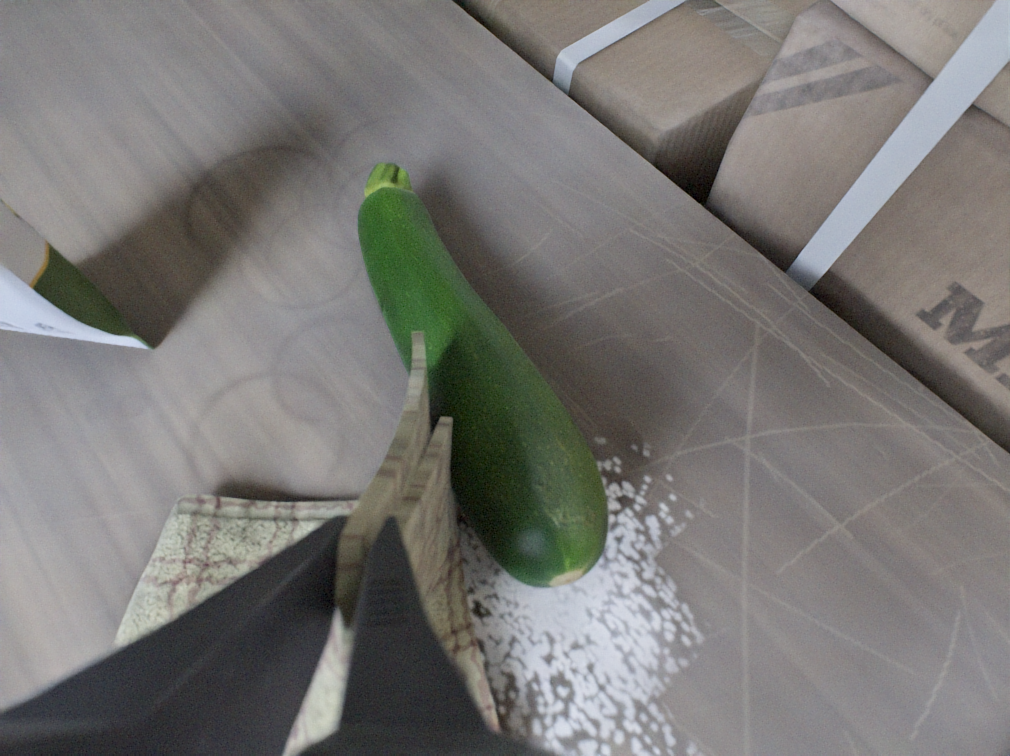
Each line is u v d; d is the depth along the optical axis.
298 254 0.303
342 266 0.300
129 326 0.283
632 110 0.390
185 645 0.080
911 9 0.237
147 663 0.076
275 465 0.256
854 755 0.217
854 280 0.316
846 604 0.239
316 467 0.256
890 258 0.293
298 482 0.253
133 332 0.262
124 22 0.372
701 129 0.404
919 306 0.295
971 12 0.222
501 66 0.365
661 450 0.264
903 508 0.256
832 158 0.289
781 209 0.328
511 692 0.222
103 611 0.230
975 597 0.241
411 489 0.156
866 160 0.276
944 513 0.255
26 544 0.240
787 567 0.244
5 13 0.372
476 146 0.337
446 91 0.355
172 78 0.353
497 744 0.053
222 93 0.349
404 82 0.357
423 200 0.320
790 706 0.223
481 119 0.346
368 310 0.290
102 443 0.258
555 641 0.230
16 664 0.222
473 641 0.219
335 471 0.256
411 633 0.082
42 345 0.277
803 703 0.223
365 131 0.340
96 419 0.263
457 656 0.215
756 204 0.340
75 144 0.329
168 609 0.213
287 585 0.096
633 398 0.274
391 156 0.332
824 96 0.276
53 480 0.251
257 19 0.377
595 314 0.292
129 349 0.278
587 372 0.279
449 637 0.216
